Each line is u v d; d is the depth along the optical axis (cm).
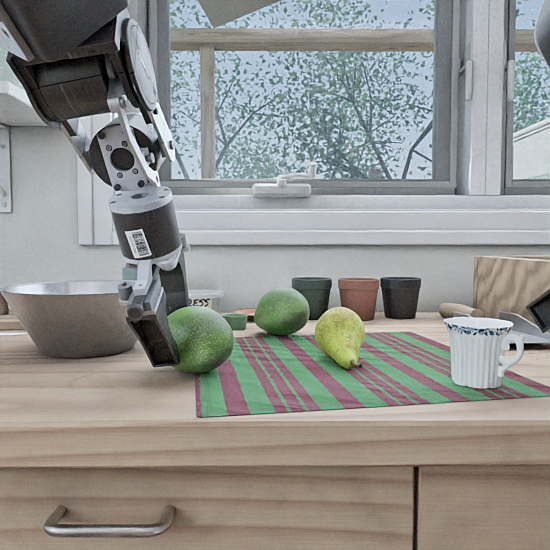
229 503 45.3
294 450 38.9
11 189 99.9
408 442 39.0
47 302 55.5
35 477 45.1
